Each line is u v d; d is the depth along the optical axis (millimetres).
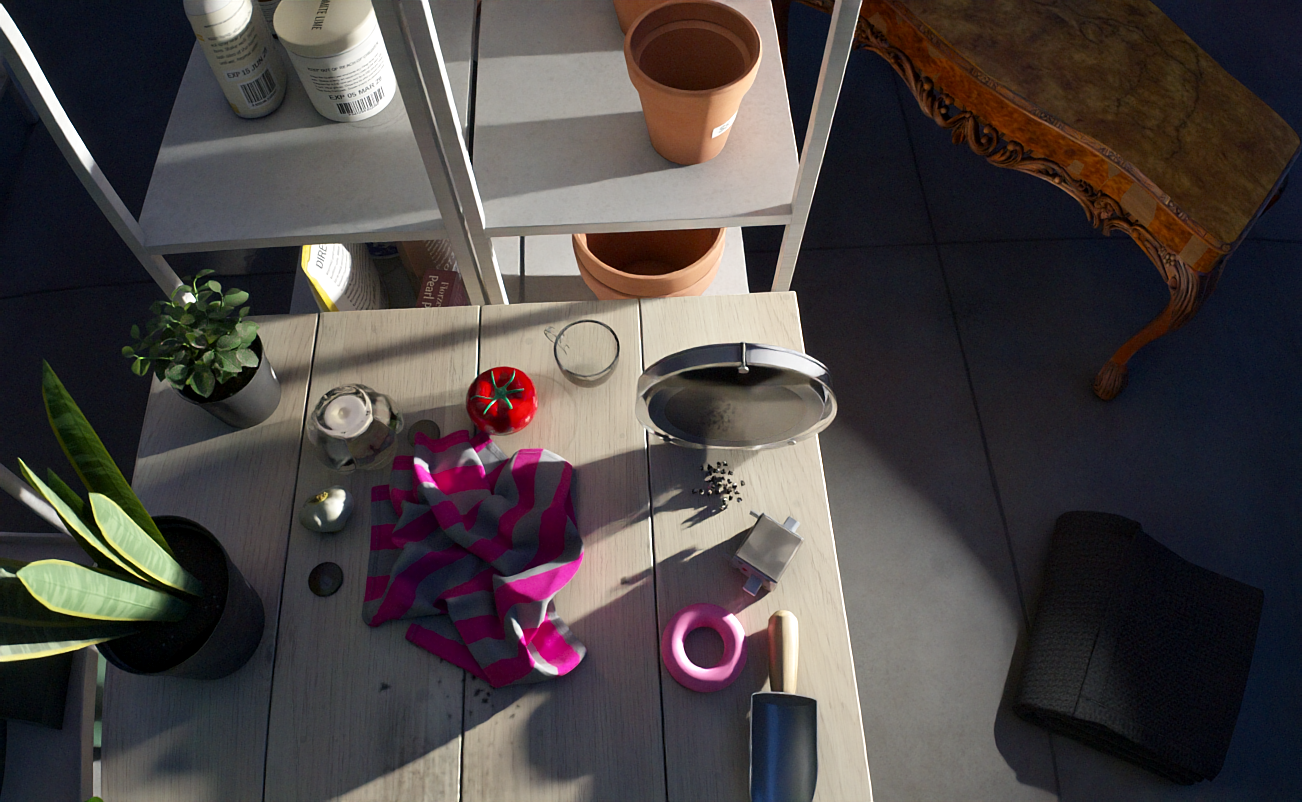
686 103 797
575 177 897
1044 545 1698
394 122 932
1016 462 1777
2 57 2013
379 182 895
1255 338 1910
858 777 725
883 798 1497
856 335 1912
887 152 2146
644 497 836
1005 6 1635
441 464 841
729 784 723
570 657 758
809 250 2015
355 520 827
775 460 853
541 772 728
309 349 910
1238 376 1865
